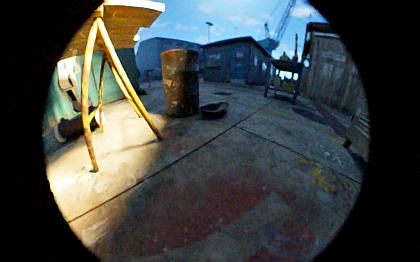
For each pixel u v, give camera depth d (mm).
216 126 796
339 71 1671
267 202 295
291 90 1707
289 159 467
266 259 143
